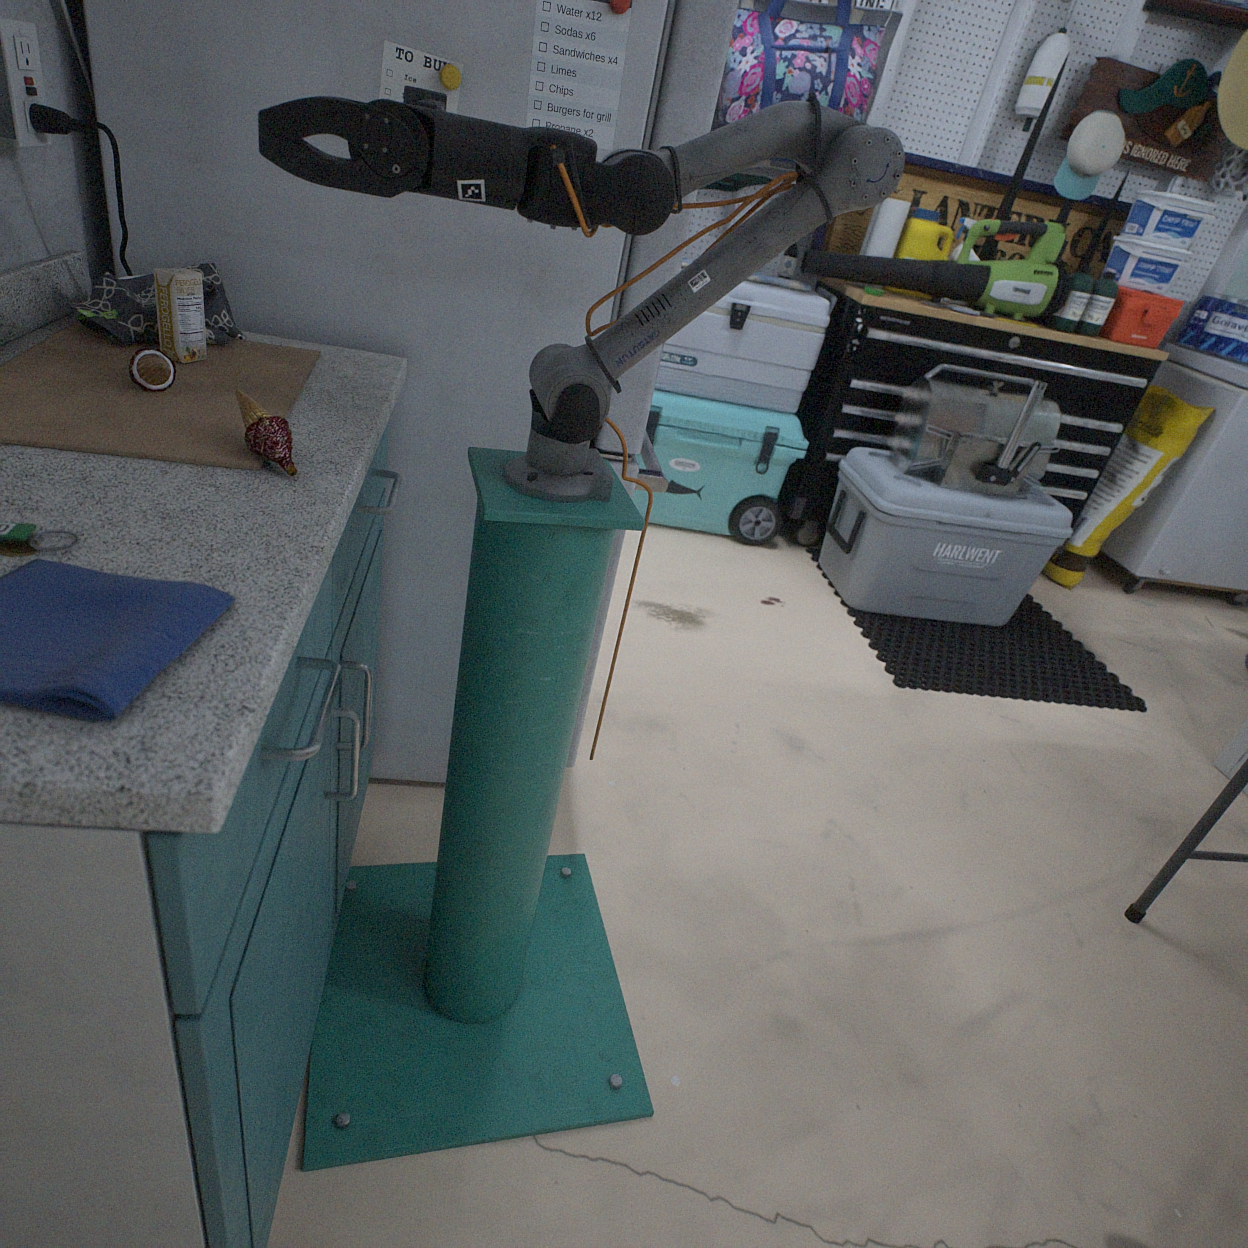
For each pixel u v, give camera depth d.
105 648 0.487
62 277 1.026
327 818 1.019
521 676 0.918
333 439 0.862
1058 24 2.759
